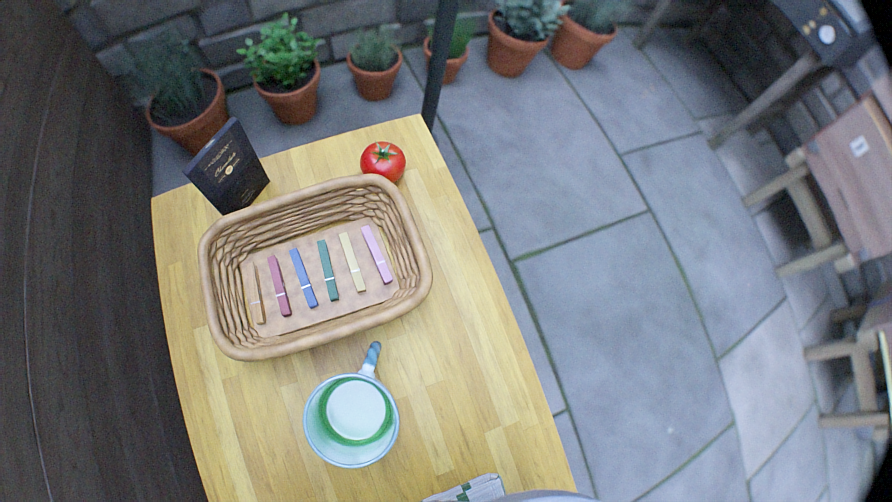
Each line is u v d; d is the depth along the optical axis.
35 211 0.485
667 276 0.934
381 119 1.104
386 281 0.400
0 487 0.256
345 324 0.338
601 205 1.010
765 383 0.801
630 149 1.086
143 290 0.814
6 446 0.295
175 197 0.459
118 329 0.660
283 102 0.947
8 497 0.260
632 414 0.807
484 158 1.058
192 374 0.384
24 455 0.318
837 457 0.652
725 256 0.954
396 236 0.406
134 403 0.624
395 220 0.399
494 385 0.381
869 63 0.503
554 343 0.878
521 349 0.394
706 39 1.326
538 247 0.964
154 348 0.780
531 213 0.998
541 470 0.347
